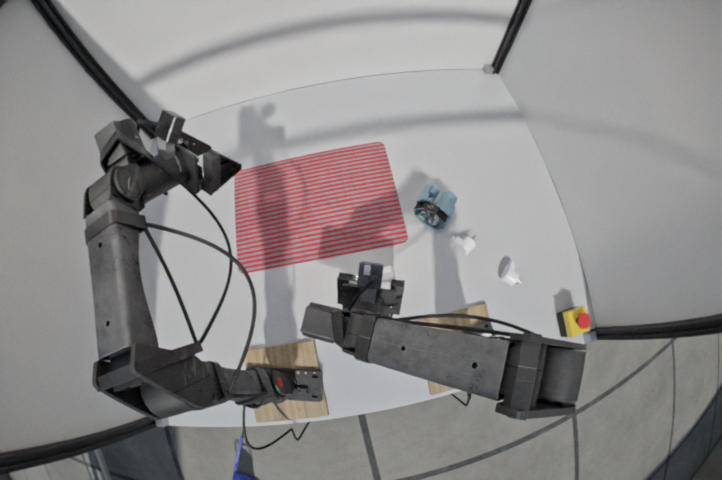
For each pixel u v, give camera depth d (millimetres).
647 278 441
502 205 725
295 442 1214
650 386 1194
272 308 659
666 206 365
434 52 783
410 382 612
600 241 591
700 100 205
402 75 852
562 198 719
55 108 350
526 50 672
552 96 641
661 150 347
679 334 321
